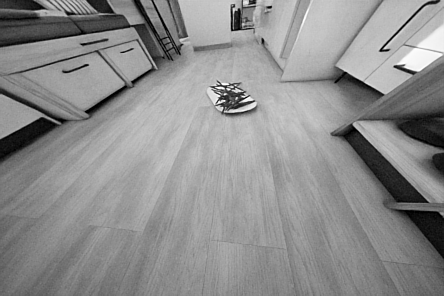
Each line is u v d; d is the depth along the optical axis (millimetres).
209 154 439
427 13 337
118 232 299
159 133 550
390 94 277
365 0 460
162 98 797
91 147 529
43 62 534
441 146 267
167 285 232
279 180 349
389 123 337
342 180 333
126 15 1000
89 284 243
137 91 923
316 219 279
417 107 299
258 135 481
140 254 267
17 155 540
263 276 228
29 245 299
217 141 480
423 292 199
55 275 257
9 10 455
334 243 249
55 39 567
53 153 526
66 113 652
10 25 456
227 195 335
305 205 300
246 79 879
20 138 581
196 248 264
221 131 518
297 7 620
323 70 706
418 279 208
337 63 639
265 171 373
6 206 376
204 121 579
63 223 326
